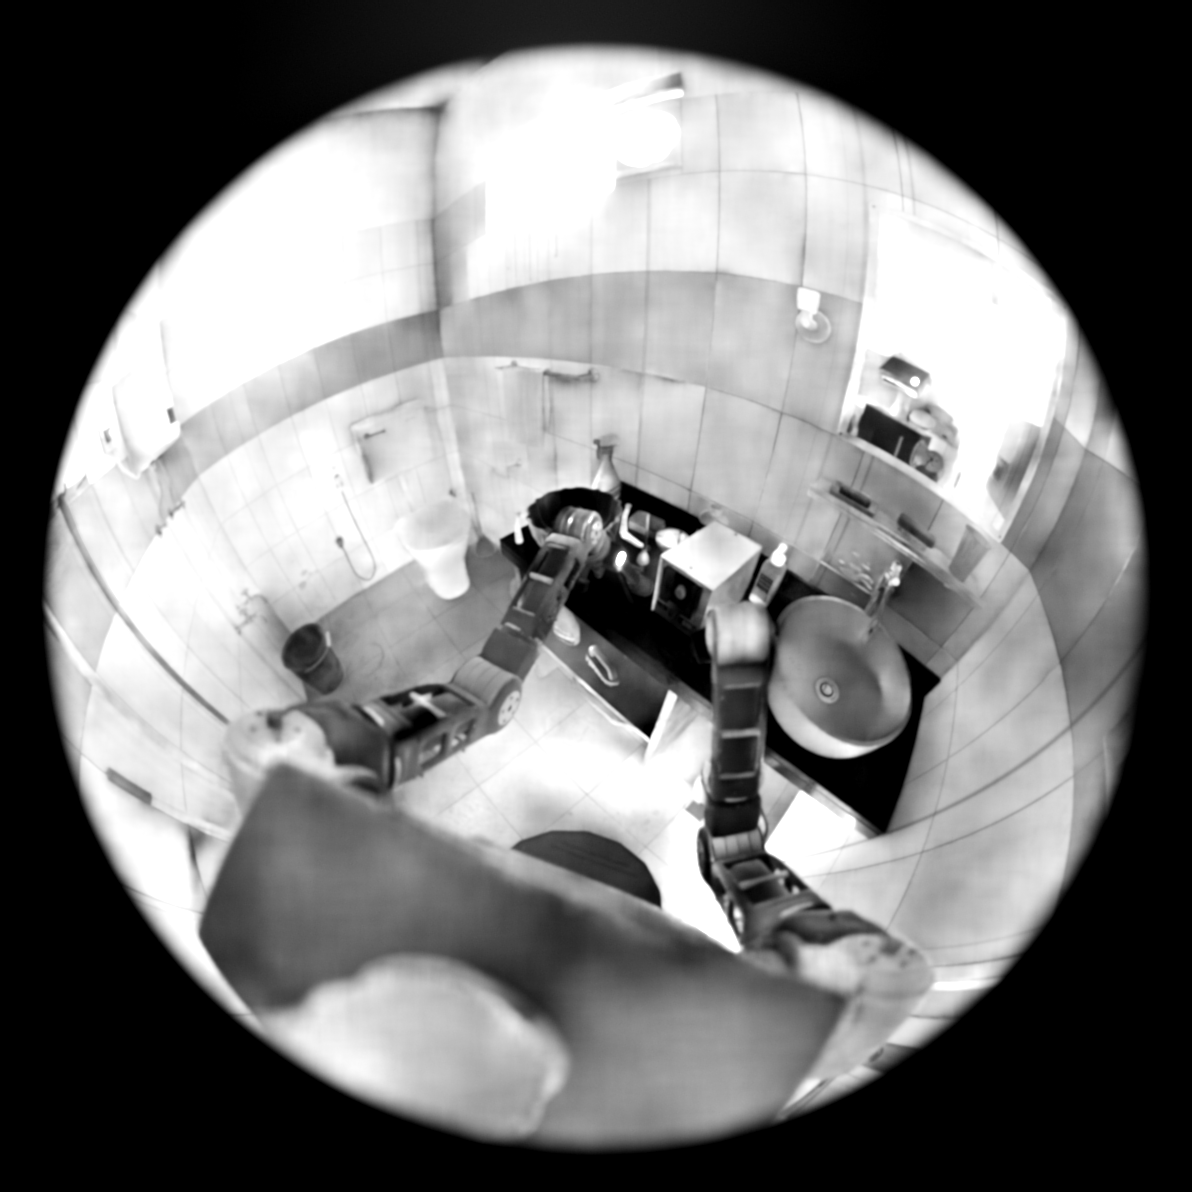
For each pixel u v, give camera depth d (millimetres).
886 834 398
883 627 607
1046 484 197
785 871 256
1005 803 151
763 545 846
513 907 85
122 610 201
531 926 80
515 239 743
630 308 707
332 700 257
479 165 523
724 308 553
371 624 1733
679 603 711
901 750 518
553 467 1342
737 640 342
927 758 434
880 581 583
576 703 1460
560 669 1578
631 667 1244
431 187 687
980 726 306
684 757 1284
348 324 1004
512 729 1366
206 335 431
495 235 771
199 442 702
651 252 553
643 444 963
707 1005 54
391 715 295
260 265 421
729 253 447
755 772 358
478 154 472
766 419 656
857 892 336
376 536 1826
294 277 614
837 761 531
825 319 408
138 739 168
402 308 1148
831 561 711
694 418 794
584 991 62
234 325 532
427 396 1584
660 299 637
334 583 1735
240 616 972
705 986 61
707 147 239
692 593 646
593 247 628
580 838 859
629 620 791
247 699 758
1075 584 133
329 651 1360
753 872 277
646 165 386
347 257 738
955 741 365
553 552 563
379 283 963
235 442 880
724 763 374
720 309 560
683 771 1242
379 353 1230
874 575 632
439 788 1160
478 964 67
